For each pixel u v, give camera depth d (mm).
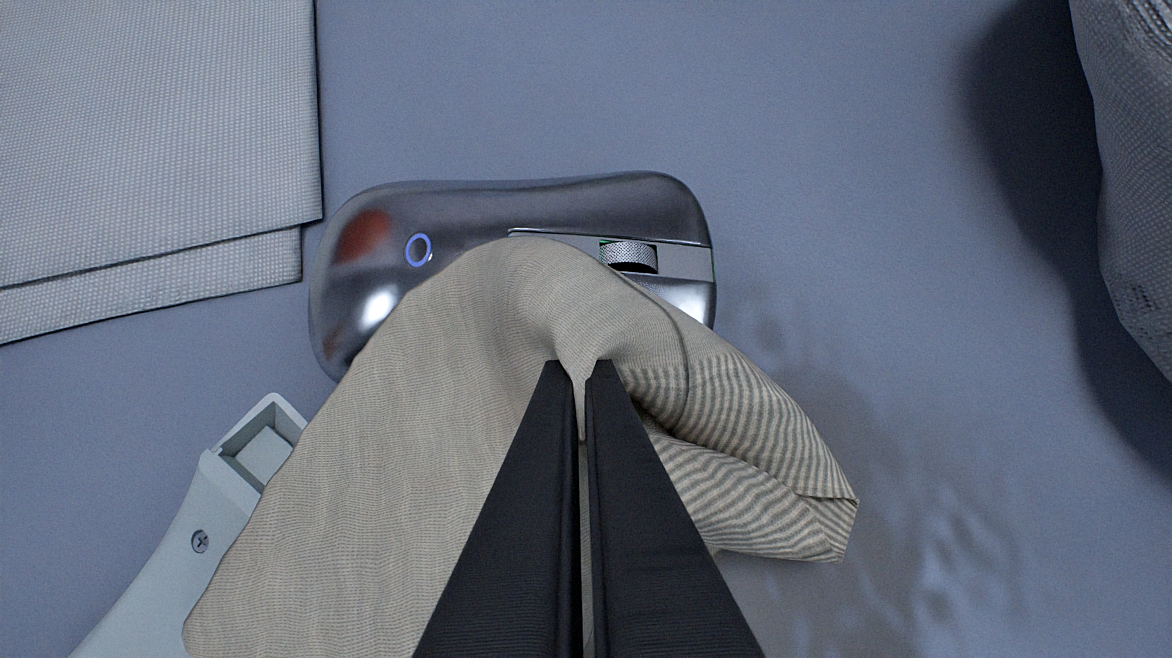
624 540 64
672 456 114
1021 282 168
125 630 139
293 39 214
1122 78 130
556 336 104
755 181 185
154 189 192
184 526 140
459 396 145
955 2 205
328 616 120
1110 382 157
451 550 128
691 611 55
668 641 52
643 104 198
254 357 176
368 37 216
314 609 119
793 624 143
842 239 177
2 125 206
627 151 192
